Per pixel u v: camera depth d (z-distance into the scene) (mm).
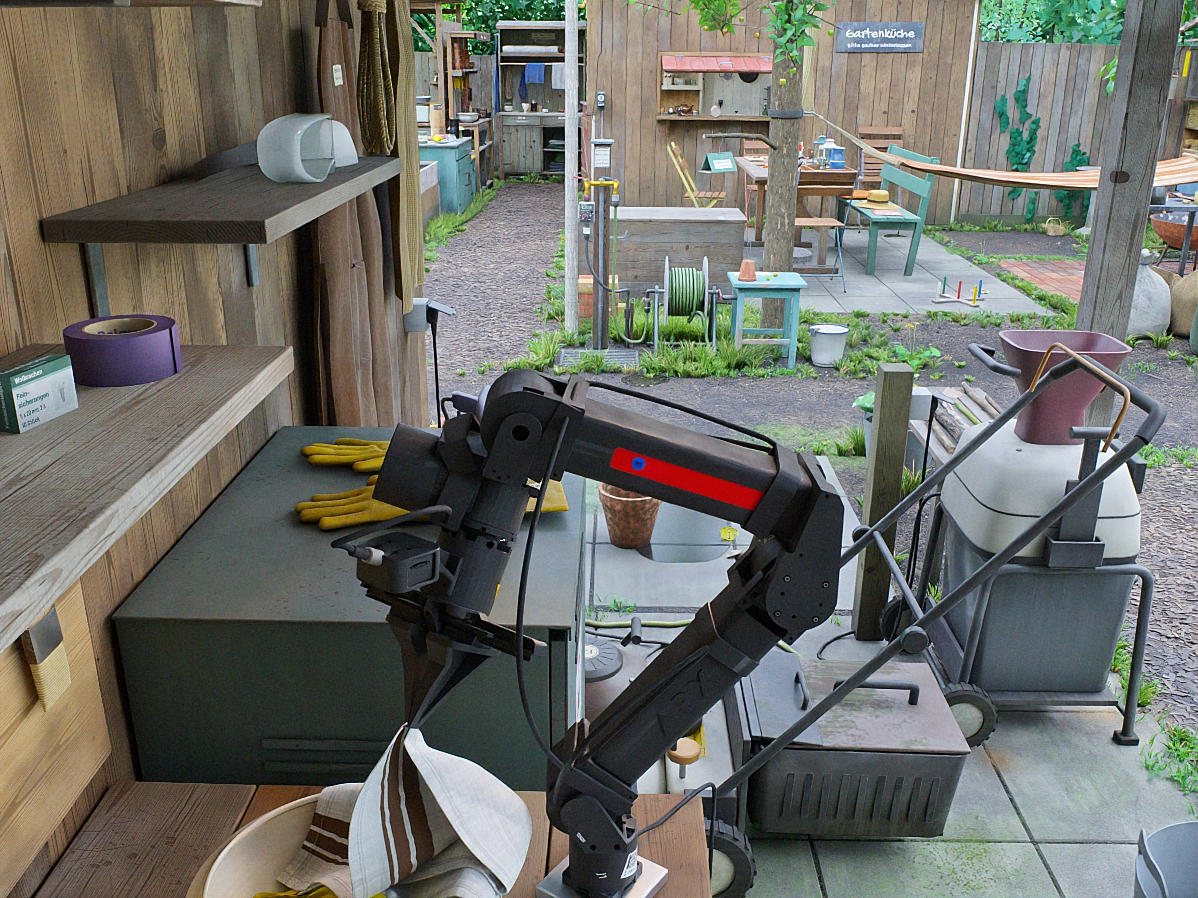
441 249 9078
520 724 1138
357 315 1866
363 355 1955
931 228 10234
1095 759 2542
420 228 2420
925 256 8988
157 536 1230
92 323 858
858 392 5334
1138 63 2550
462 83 12280
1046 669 2595
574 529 1312
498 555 814
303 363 1798
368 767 1156
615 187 5579
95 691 1040
